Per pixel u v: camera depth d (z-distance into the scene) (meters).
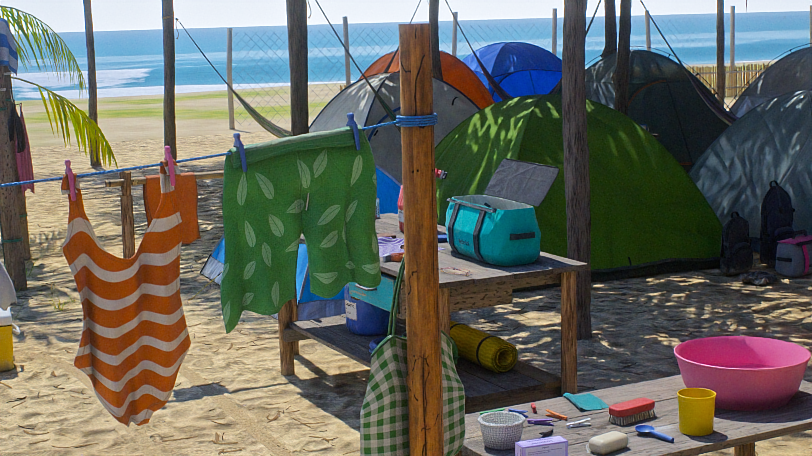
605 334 7.269
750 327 7.373
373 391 3.244
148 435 5.718
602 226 8.849
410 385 3.235
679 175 9.195
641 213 8.995
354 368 6.740
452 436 3.387
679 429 3.669
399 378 3.273
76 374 6.765
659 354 6.848
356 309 6.273
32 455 5.501
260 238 3.002
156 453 5.478
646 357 6.790
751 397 3.802
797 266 8.663
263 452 5.459
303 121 10.448
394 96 12.532
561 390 5.429
